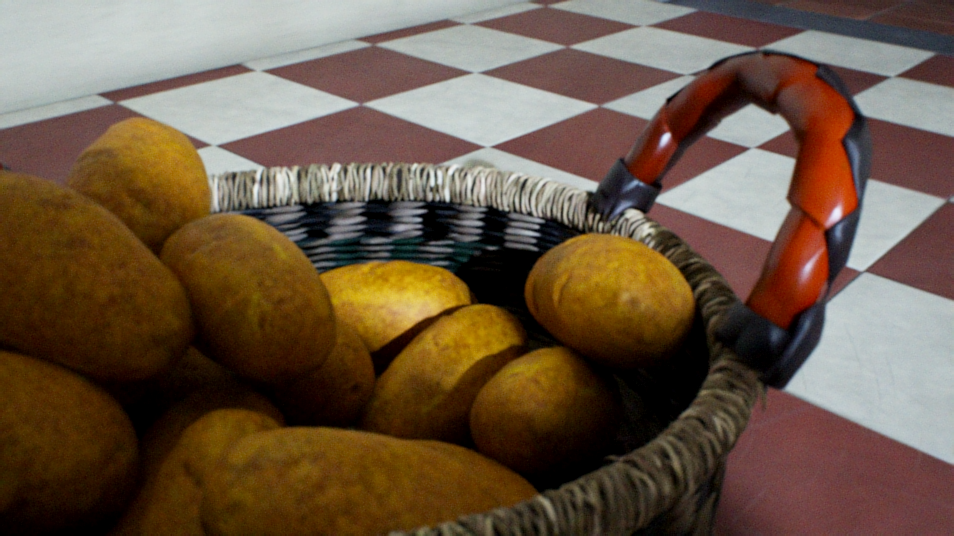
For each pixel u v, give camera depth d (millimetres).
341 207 584
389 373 479
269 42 1262
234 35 1218
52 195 381
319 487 310
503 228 585
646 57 1315
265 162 917
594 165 931
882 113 1108
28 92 1043
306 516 305
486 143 981
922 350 633
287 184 562
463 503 332
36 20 1023
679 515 357
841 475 515
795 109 404
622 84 1191
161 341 384
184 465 352
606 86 1181
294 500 306
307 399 450
